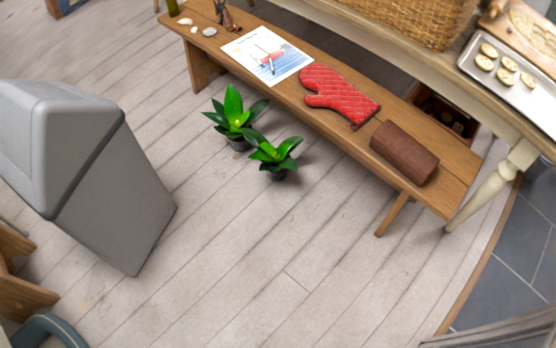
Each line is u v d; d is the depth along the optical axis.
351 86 1.093
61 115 0.651
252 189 1.443
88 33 2.140
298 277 1.248
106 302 1.181
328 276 1.246
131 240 1.125
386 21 0.832
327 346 1.106
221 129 1.432
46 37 2.207
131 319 1.151
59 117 0.647
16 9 2.714
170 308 1.183
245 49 1.236
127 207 1.042
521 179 1.433
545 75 0.769
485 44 0.812
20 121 0.626
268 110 1.663
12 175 0.700
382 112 1.069
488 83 0.738
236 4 2.183
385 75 1.788
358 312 1.168
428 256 1.267
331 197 1.417
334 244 1.312
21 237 1.184
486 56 0.797
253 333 1.138
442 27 0.721
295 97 1.104
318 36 1.965
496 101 0.708
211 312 1.179
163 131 1.612
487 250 1.258
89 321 1.132
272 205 1.403
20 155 0.657
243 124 1.462
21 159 0.659
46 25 2.326
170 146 1.564
